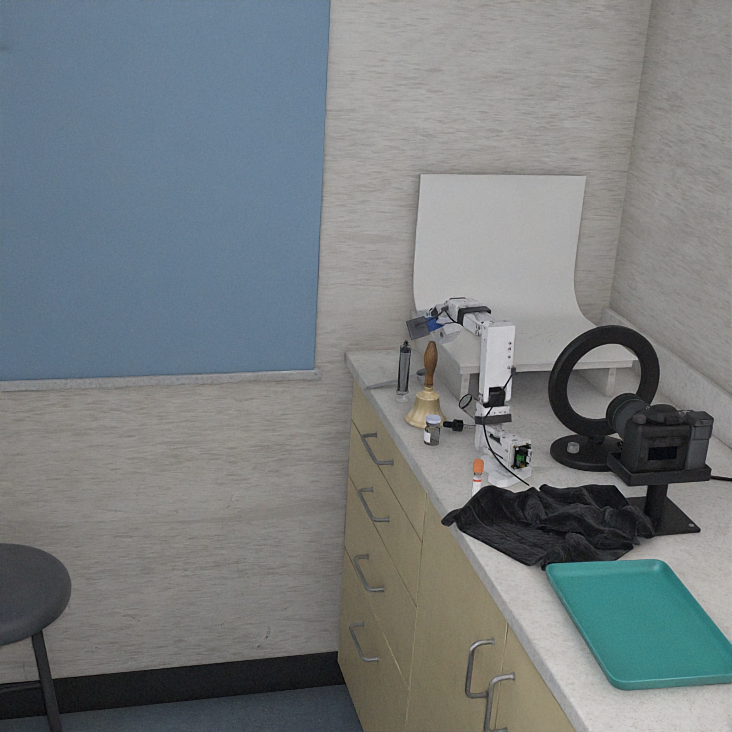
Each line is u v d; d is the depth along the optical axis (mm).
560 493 1808
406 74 2268
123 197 2206
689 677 1376
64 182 2167
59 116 2120
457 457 1979
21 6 2032
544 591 1580
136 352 2330
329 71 2228
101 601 2540
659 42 2313
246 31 2147
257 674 2711
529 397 2264
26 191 2155
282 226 2308
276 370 2423
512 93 2338
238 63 2166
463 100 2318
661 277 2343
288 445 2511
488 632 1656
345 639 2603
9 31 2043
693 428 1734
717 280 2136
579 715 1329
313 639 2722
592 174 2451
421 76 2277
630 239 2470
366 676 2414
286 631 2694
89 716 2615
